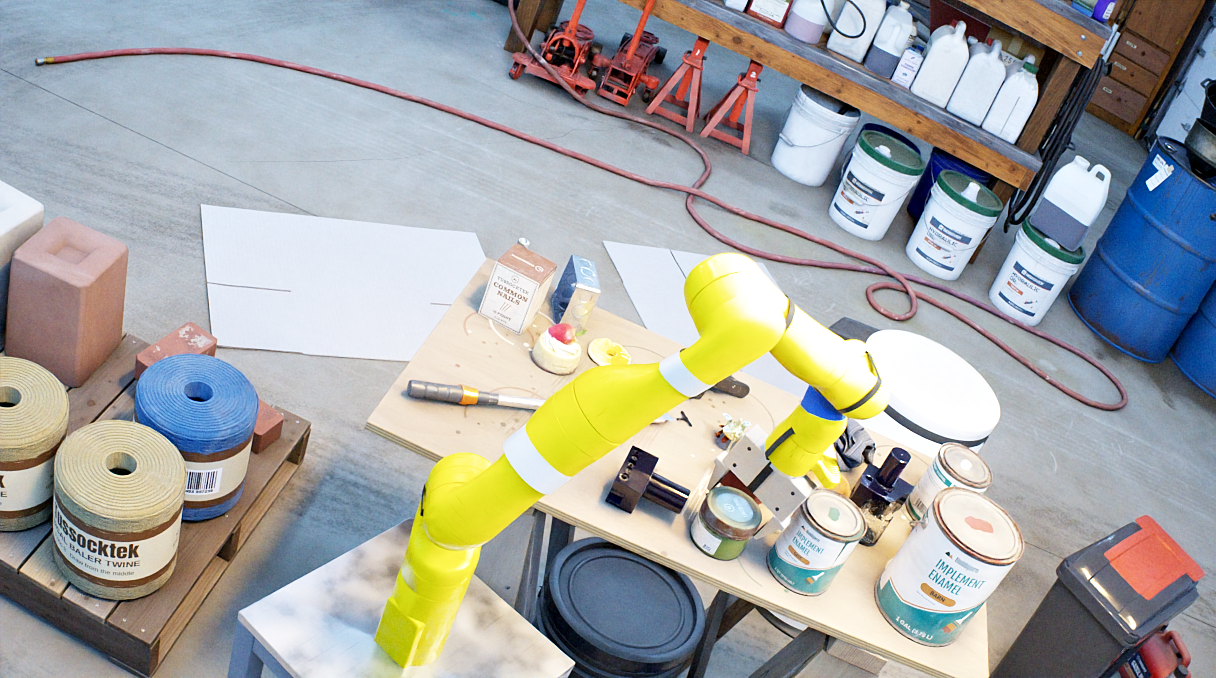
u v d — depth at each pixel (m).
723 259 1.234
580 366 1.946
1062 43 4.372
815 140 4.860
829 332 1.376
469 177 3.957
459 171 3.968
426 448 1.645
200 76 3.892
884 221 4.706
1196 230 4.490
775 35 4.675
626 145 4.643
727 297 1.207
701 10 4.703
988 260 5.087
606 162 4.443
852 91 4.709
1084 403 4.266
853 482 1.949
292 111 3.910
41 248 2.215
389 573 1.643
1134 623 2.389
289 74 4.137
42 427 1.875
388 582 1.629
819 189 5.006
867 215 4.676
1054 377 4.351
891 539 1.853
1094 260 4.936
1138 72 8.332
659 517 1.702
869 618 1.673
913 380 2.405
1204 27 7.904
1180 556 2.600
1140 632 2.385
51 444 1.898
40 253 2.201
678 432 1.891
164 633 2.034
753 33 4.695
